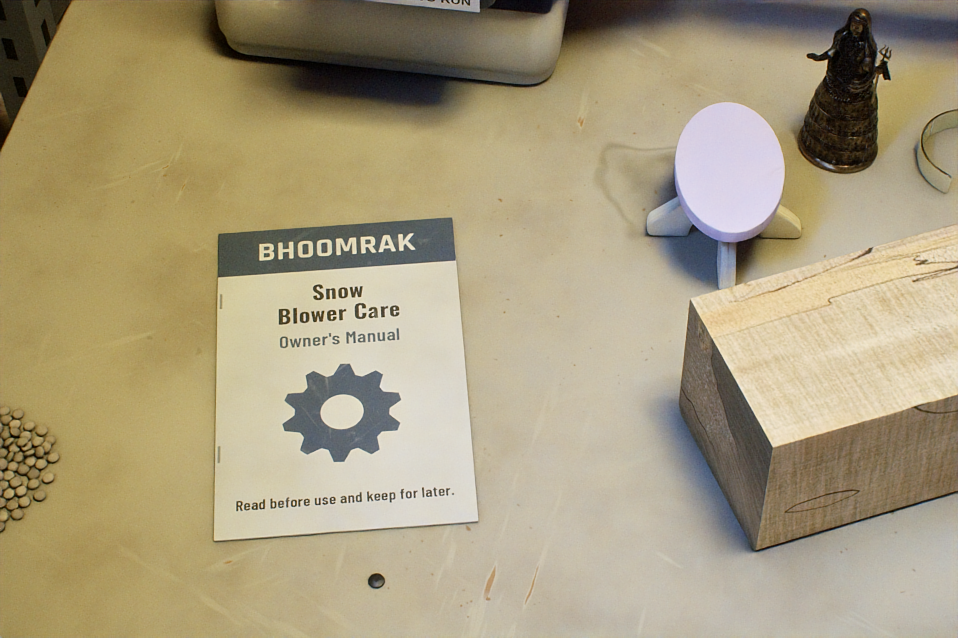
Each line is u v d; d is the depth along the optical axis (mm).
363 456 1042
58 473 1043
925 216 1141
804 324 969
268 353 1088
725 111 1119
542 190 1162
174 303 1115
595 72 1224
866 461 963
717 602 983
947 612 976
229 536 1013
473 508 1020
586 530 1012
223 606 989
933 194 1152
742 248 1130
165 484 1036
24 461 1046
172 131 1201
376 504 1023
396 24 1186
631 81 1218
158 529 1019
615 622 977
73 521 1023
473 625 978
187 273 1128
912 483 996
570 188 1163
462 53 1197
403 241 1137
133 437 1056
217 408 1065
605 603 984
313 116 1206
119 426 1061
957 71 1216
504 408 1062
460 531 1013
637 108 1203
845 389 944
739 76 1218
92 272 1131
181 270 1130
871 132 1149
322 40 1207
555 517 1017
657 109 1202
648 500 1022
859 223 1139
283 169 1178
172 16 1266
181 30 1258
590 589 990
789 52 1231
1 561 1009
